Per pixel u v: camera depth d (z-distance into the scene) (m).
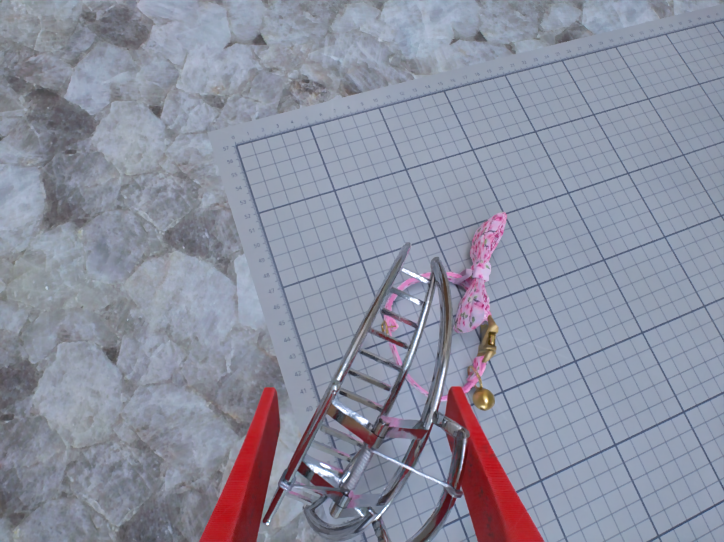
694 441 0.215
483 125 0.259
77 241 0.220
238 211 0.229
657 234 0.248
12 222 0.220
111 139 0.239
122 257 0.220
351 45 0.272
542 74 0.275
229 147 0.240
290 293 0.219
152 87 0.251
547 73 0.276
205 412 0.202
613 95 0.275
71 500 0.187
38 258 0.216
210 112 0.249
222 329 0.214
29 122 0.237
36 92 0.243
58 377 0.201
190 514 0.189
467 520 0.196
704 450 0.214
